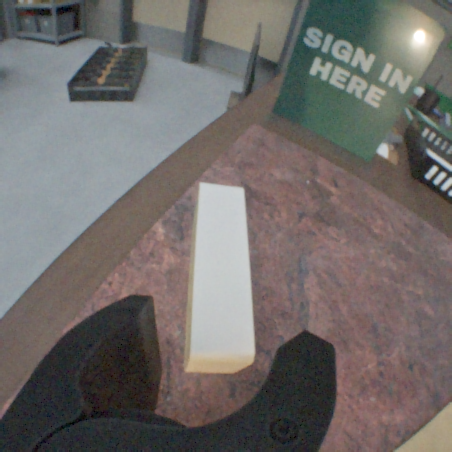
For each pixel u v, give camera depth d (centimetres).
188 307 20.6
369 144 43.2
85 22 258.1
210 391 18.7
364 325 24.8
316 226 32.1
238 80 238.3
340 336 23.6
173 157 35.2
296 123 48.8
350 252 30.6
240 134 41.9
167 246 26.3
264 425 5.7
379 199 39.0
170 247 26.3
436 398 20.1
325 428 5.6
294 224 31.6
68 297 21.0
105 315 10.3
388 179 44.3
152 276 23.9
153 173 32.6
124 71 183.2
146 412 7.0
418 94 108.3
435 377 21.7
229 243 19.5
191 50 234.5
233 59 237.3
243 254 19.1
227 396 18.7
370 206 37.3
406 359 22.8
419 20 25.8
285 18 188.2
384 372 21.7
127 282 23.0
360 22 30.8
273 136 43.2
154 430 5.4
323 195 36.2
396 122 67.2
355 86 38.0
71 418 5.2
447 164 58.7
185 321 22.0
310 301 25.5
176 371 19.2
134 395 10.8
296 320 24.0
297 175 37.7
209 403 18.1
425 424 18.1
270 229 30.3
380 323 25.2
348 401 19.6
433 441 16.7
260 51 219.8
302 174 38.2
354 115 41.4
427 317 26.7
